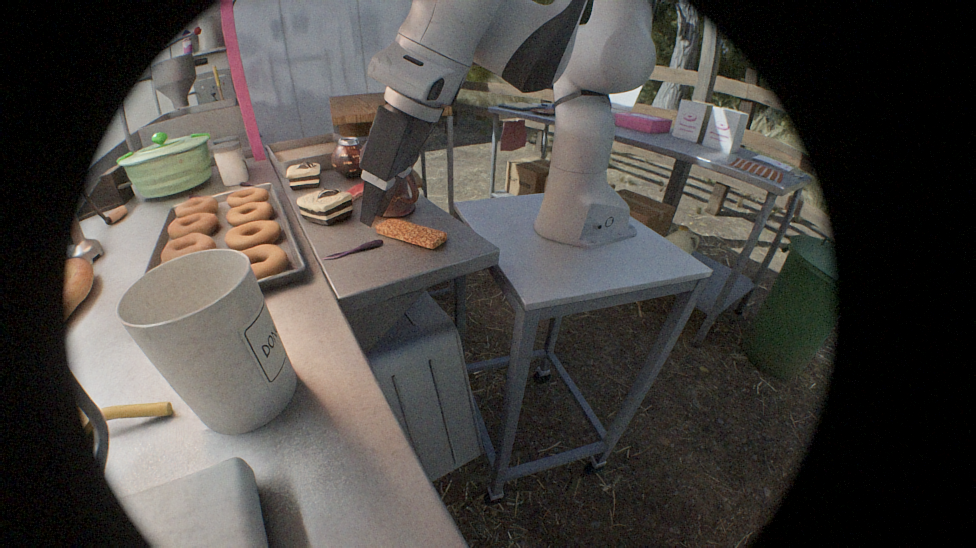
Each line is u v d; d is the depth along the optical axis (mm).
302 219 626
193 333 204
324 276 467
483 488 1100
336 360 341
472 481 1120
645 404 1343
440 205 3069
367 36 4557
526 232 719
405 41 318
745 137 2410
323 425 281
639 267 603
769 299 1380
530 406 1355
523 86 391
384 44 4737
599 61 440
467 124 6421
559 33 338
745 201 3269
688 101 1465
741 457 1121
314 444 267
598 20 438
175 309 268
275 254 467
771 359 1379
